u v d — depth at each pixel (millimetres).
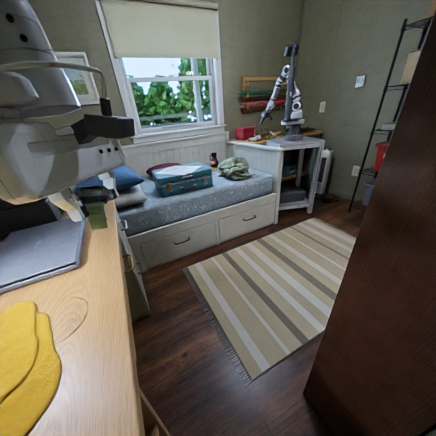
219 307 1237
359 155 2186
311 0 2156
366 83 1940
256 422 774
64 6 1478
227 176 1798
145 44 1755
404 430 456
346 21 1936
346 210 2188
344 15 1937
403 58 1666
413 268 346
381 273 398
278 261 1557
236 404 827
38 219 733
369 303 440
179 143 2195
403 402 438
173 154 2224
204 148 2355
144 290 1316
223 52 2082
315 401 763
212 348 1031
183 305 1281
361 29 1853
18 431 246
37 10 1430
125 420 251
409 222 332
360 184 2266
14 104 197
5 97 177
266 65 2344
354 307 479
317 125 2517
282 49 2349
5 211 681
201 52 1970
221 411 811
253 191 1784
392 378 444
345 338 533
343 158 2350
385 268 388
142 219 1421
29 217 718
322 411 739
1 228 695
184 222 1557
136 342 1094
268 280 1395
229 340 1054
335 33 2045
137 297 1141
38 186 206
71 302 427
